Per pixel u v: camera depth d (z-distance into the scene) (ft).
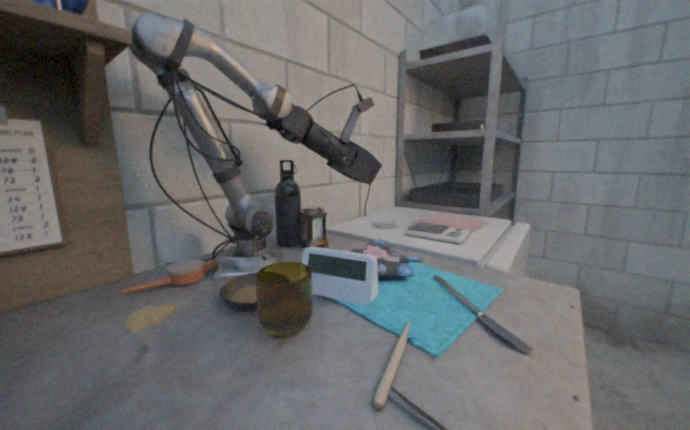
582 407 0.888
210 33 2.200
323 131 2.178
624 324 5.582
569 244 5.966
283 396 0.933
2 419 0.855
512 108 6.286
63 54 1.448
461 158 7.117
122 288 1.709
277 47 2.684
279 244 2.485
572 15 5.458
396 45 4.419
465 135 4.015
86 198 1.656
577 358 1.103
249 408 0.889
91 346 1.184
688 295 4.989
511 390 0.953
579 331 1.273
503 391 0.950
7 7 1.025
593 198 5.623
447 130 4.688
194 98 1.590
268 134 2.704
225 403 0.907
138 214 1.933
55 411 0.881
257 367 1.062
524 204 6.387
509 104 6.311
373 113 4.102
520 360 1.093
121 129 1.810
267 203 2.775
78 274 1.662
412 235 2.894
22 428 0.826
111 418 0.857
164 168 2.029
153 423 0.840
